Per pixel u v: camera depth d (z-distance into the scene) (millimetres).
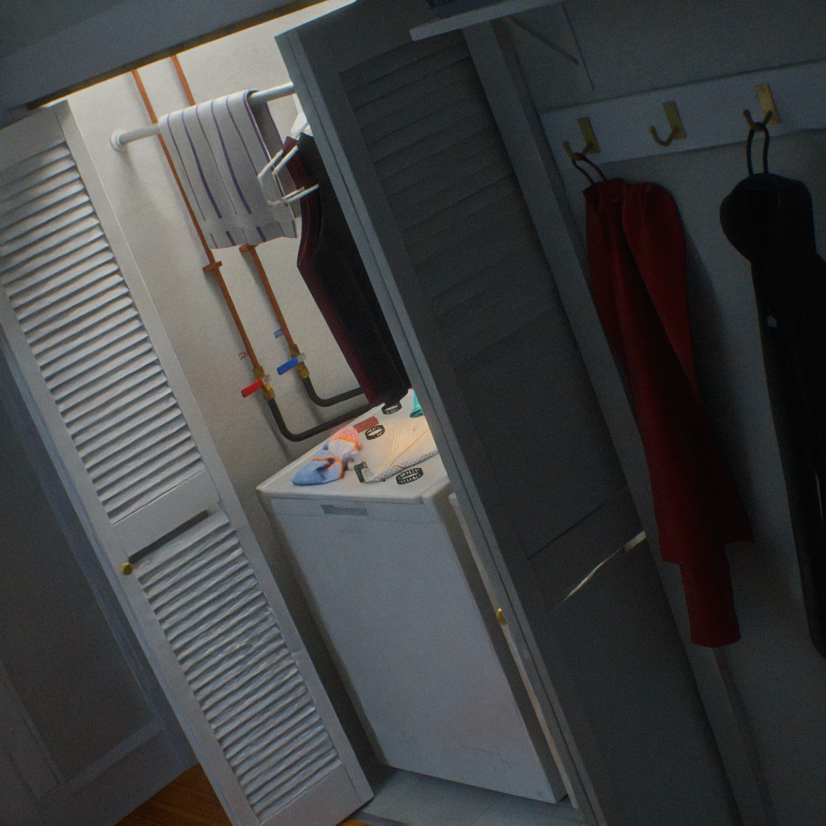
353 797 4132
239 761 3924
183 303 4010
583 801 2811
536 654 2689
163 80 3969
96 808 4525
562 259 2602
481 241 2580
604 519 2754
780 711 2786
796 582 2607
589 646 2763
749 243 2170
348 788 4122
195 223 3995
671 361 2544
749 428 2518
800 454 2199
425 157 2503
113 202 3871
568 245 2566
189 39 3029
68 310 3621
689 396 2563
